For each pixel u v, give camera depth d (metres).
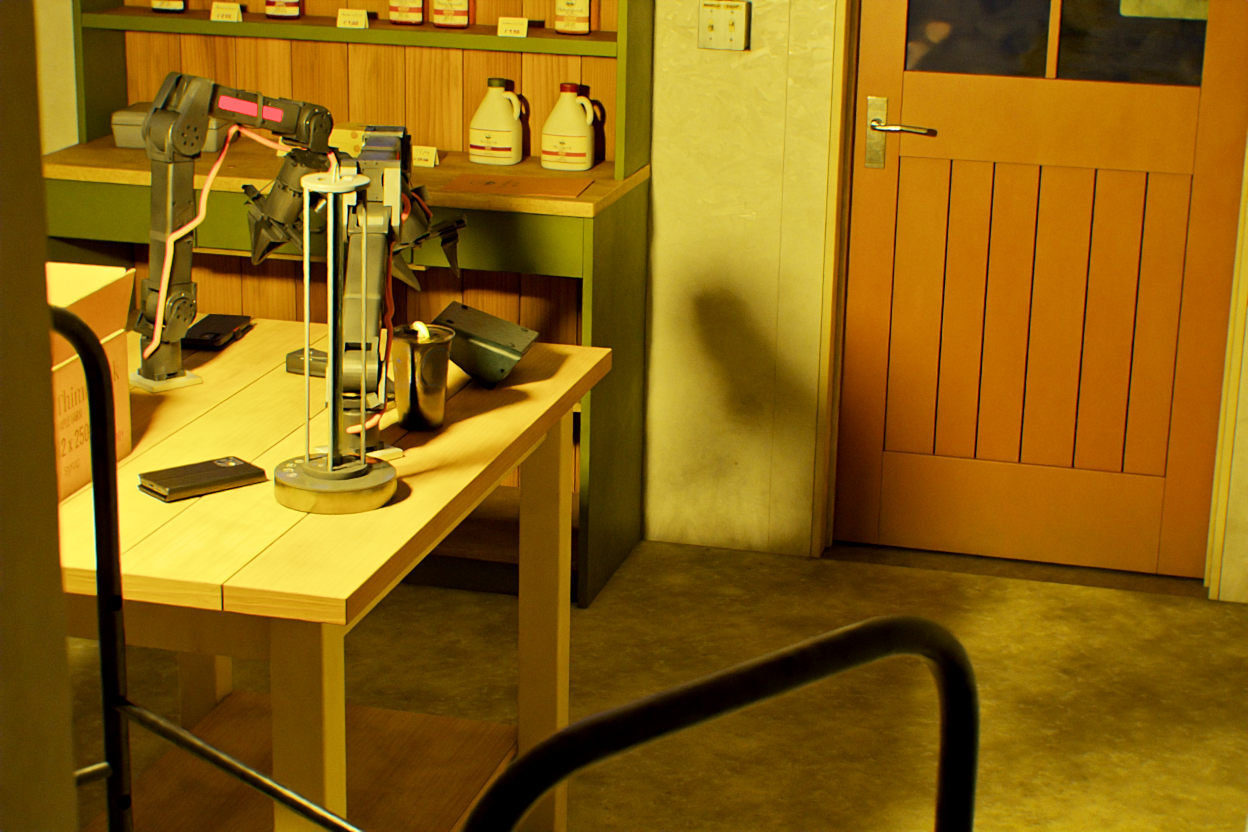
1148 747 4.572
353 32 5.254
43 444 1.219
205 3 5.558
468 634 5.064
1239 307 5.153
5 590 1.194
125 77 5.654
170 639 2.950
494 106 5.306
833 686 4.830
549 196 4.998
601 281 5.079
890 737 4.594
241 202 5.166
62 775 1.274
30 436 1.204
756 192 5.359
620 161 5.176
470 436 3.413
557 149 5.269
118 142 5.446
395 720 4.084
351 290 3.346
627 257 5.280
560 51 5.145
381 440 3.386
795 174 5.325
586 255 4.996
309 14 5.499
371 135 3.610
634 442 5.507
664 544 5.634
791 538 5.567
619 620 5.158
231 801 3.771
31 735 1.236
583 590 5.211
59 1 5.669
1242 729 4.662
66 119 5.750
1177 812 4.302
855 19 5.267
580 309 5.528
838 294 5.450
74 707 4.659
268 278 5.710
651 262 5.468
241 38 5.558
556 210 4.965
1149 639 5.109
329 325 3.038
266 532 3.001
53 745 1.261
